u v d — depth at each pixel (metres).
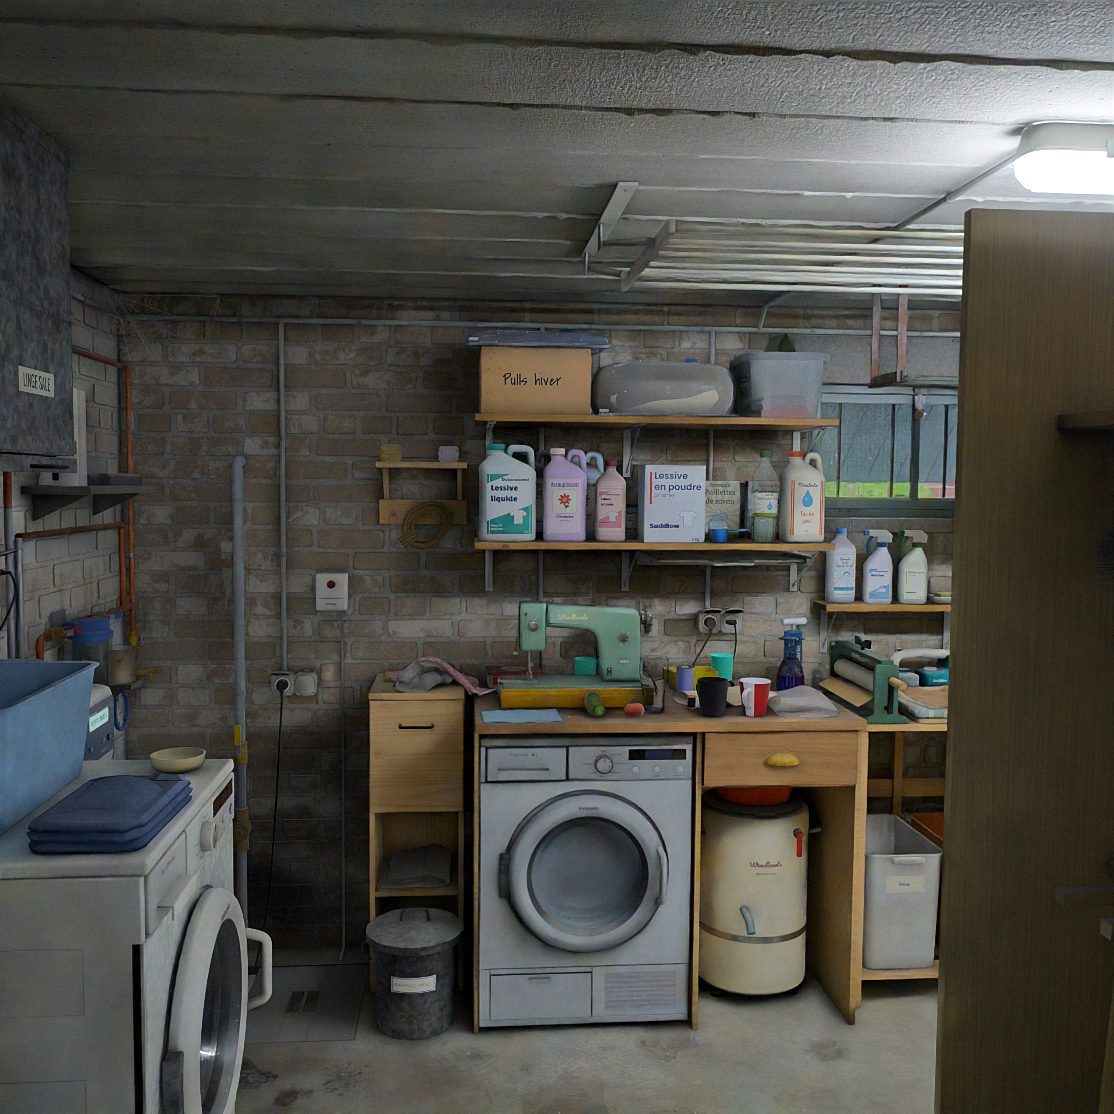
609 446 3.597
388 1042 3.021
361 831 3.619
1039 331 1.508
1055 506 1.527
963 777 1.544
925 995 3.328
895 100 1.670
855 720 3.049
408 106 1.714
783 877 3.220
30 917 1.583
